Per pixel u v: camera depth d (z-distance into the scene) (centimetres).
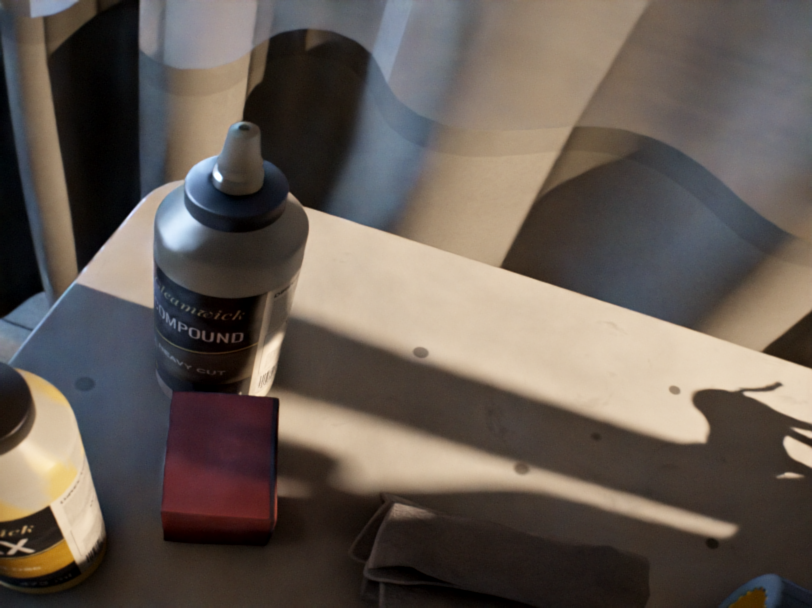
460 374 54.1
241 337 41.5
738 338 86.0
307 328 54.1
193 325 40.5
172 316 40.8
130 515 44.4
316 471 48.2
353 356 53.4
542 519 48.9
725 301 81.0
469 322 56.8
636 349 58.0
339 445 49.5
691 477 52.4
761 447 54.8
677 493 51.5
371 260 58.5
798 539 50.9
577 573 43.0
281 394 50.8
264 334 42.4
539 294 59.4
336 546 45.6
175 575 42.9
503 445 51.5
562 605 41.9
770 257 74.5
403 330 55.4
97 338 50.7
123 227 56.3
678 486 51.8
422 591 42.3
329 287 56.4
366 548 43.9
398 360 53.9
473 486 49.4
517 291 59.2
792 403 57.6
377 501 47.7
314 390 51.4
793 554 50.2
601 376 56.0
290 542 45.3
